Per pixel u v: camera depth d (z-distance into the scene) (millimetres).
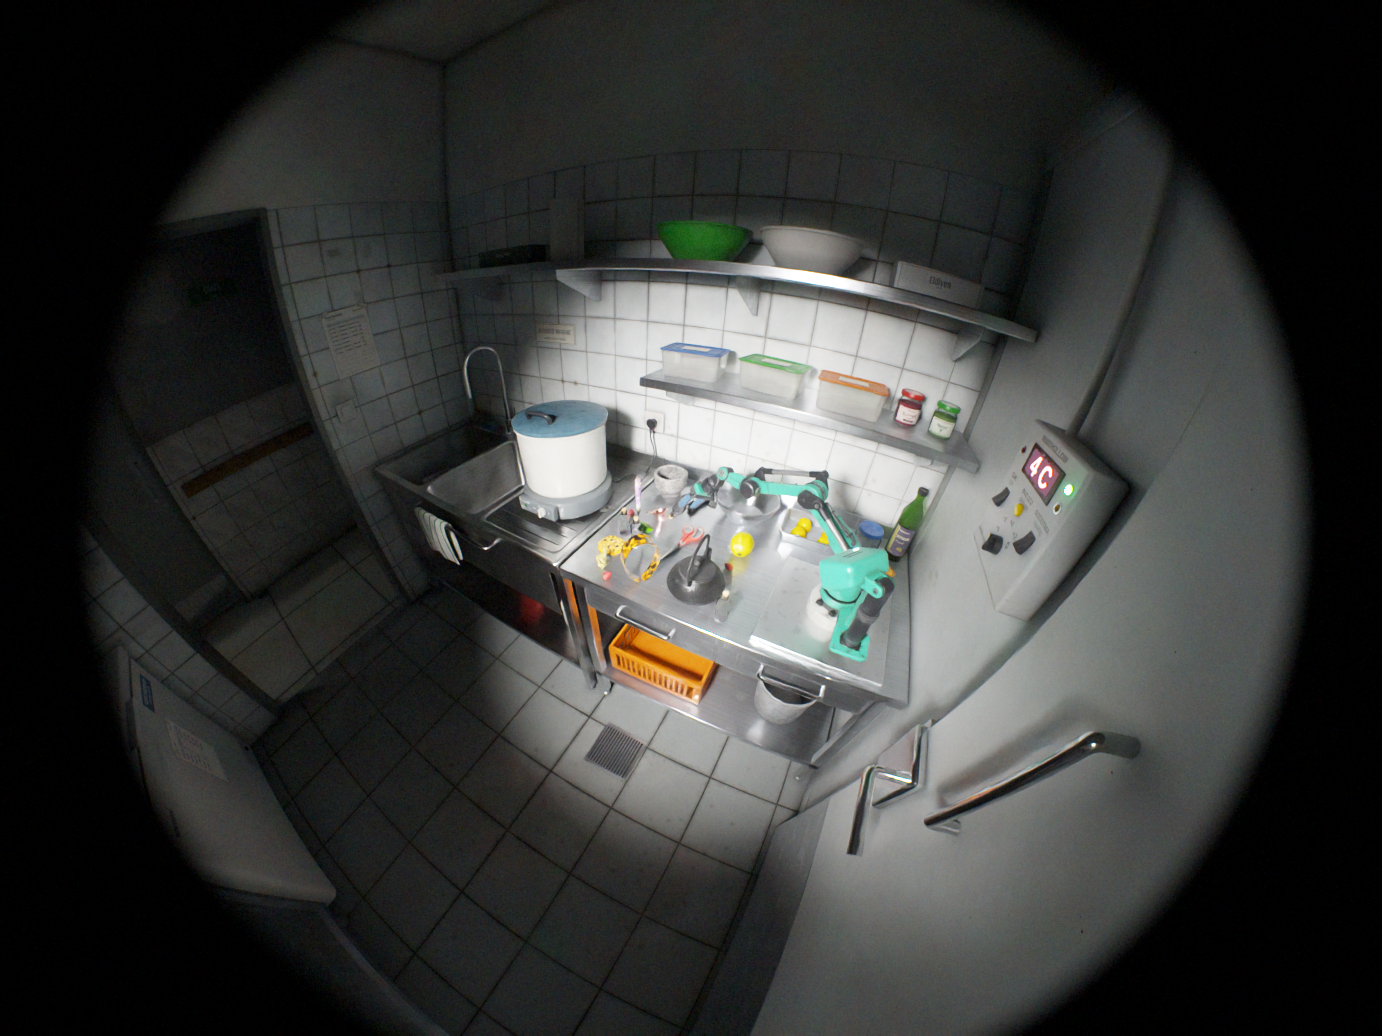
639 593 1017
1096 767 177
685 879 996
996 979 129
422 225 1212
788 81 644
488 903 824
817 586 1065
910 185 701
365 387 1301
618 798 1229
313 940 414
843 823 630
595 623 1276
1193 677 125
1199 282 174
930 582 943
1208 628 124
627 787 1270
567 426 1089
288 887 492
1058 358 499
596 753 1370
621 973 708
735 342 1174
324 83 521
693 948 796
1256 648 84
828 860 590
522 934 763
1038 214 567
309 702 1241
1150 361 268
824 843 662
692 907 914
